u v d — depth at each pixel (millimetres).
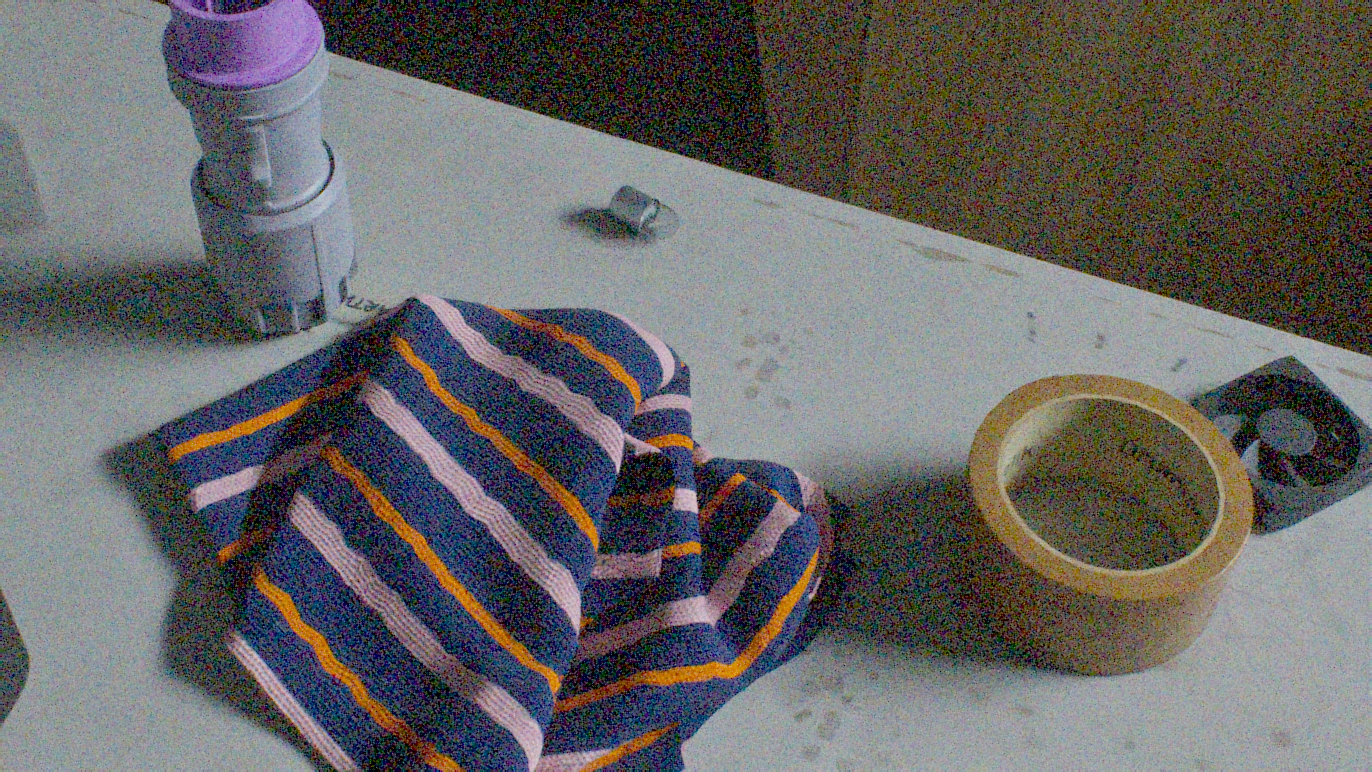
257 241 706
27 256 786
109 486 709
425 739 620
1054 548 704
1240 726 656
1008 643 673
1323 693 666
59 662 658
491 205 815
